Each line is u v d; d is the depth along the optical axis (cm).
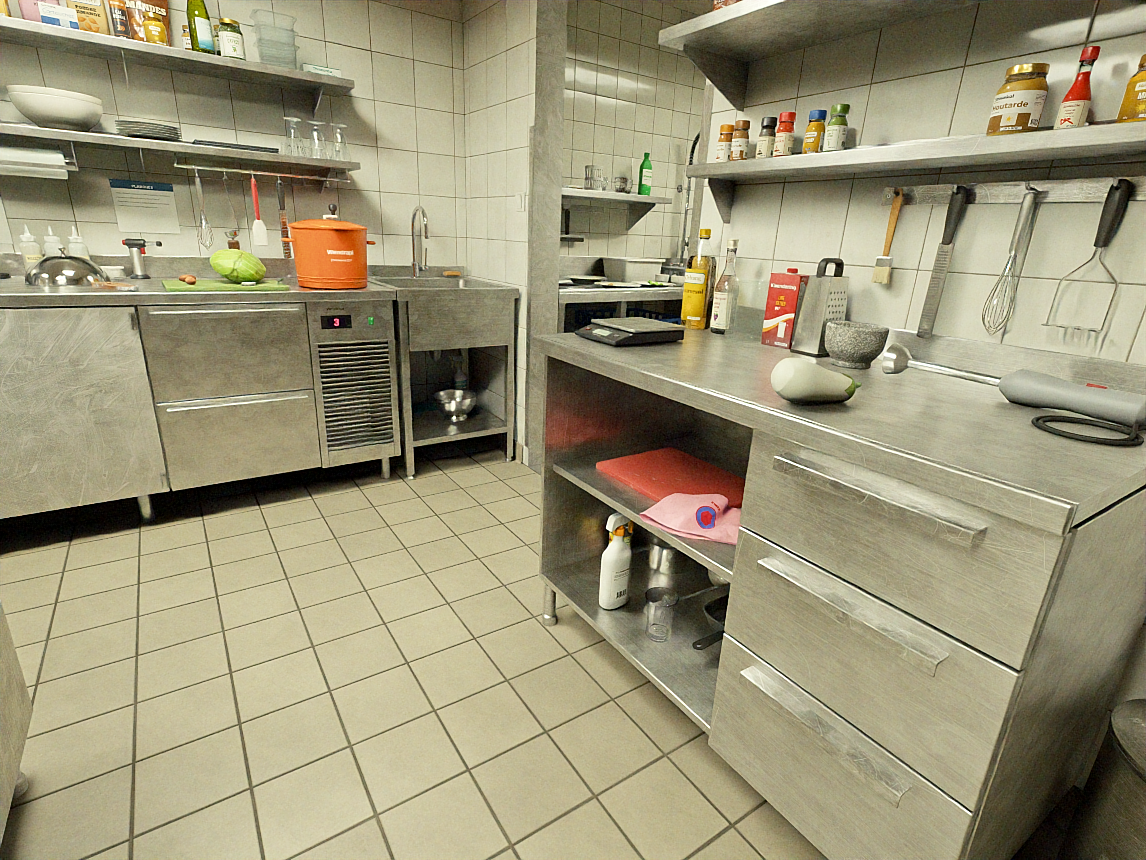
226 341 226.9
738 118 172.2
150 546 220.8
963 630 80.1
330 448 260.5
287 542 227.3
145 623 179.4
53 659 163.8
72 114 214.3
